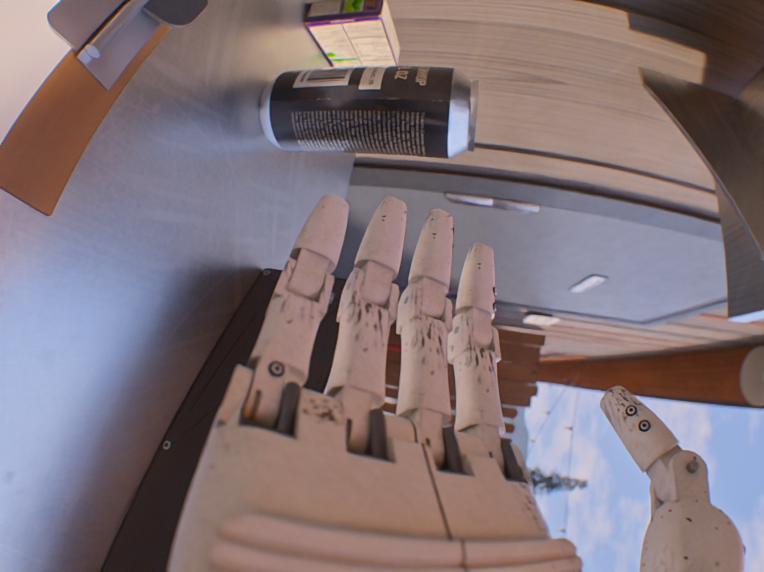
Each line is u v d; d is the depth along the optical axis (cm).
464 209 80.5
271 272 27.2
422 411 8.1
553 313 173.1
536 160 55.0
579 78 35.7
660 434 7.1
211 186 20.0
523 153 54.2
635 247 76.3
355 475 5.4
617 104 37.4
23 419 9.0
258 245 26.6
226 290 23.3
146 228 15.5
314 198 35.4
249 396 6.3
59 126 9.3
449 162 63.5
